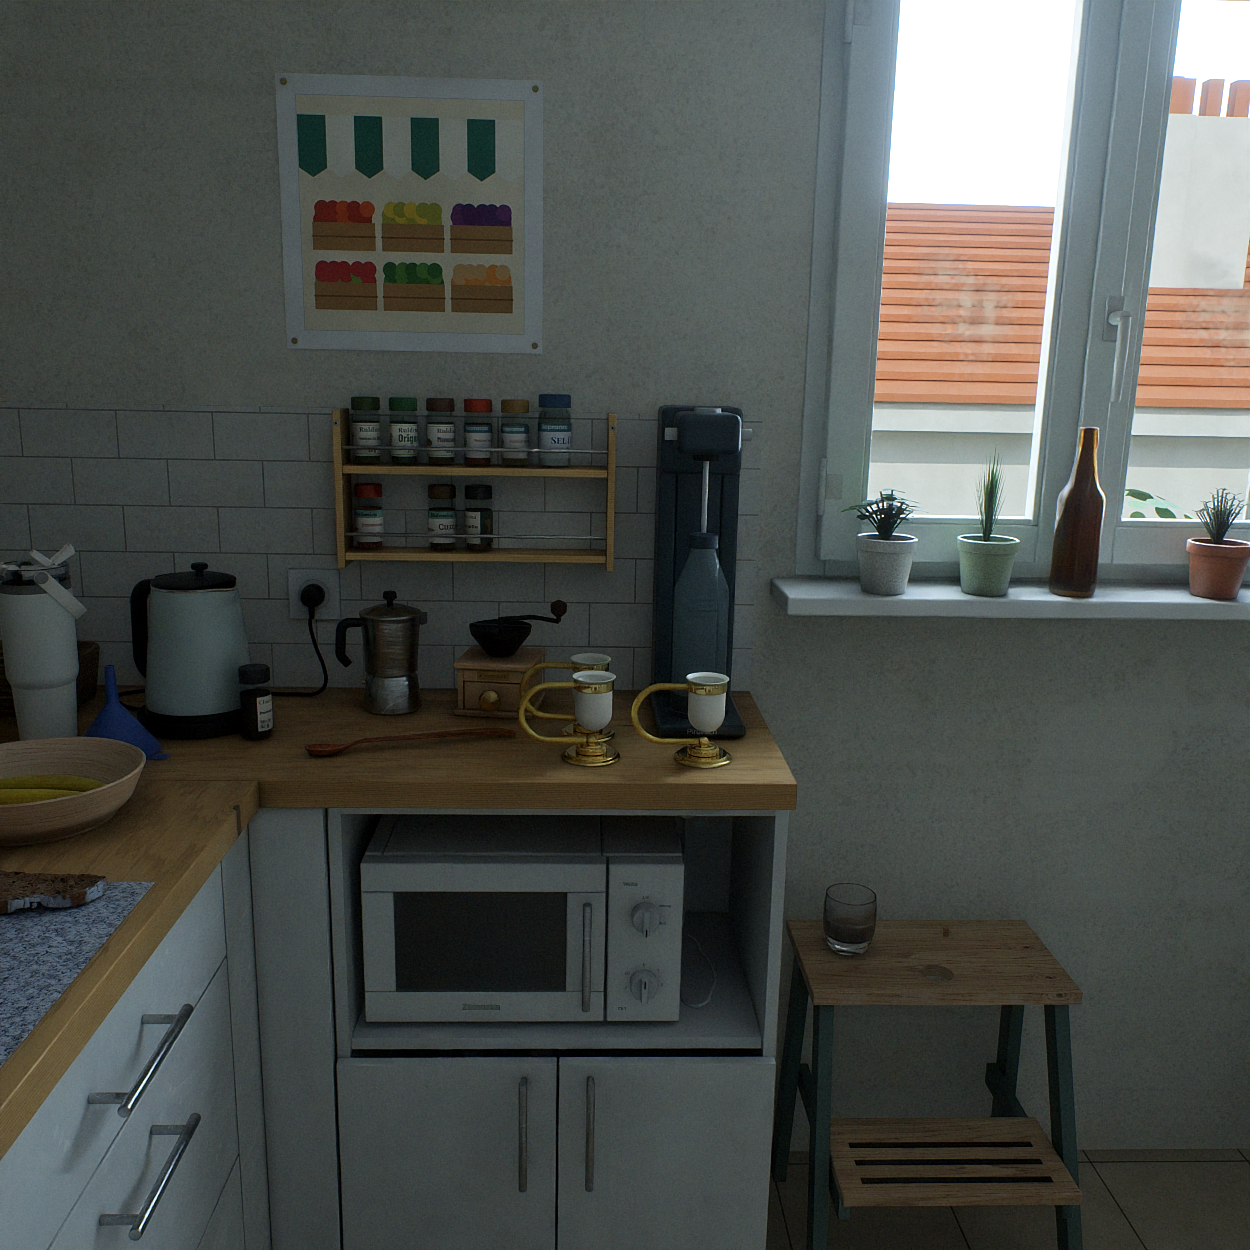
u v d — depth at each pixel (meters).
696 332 1.815
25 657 1.546
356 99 1.720
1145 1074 2.144
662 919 1.611
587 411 1.837
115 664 1.892
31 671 1.551
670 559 1.777
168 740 1.632
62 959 1.030
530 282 1.788
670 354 1.821
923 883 2.041
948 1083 2.133
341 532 1.785
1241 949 2.092
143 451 1.817
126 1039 1.111
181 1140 1.157
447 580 1.880
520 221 1.767
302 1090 1.599
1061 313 1.784
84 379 1.798
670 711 1.724
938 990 1.773
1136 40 1.688
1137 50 1.691
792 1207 2.009
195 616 1.624
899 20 1.686
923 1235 1.950
